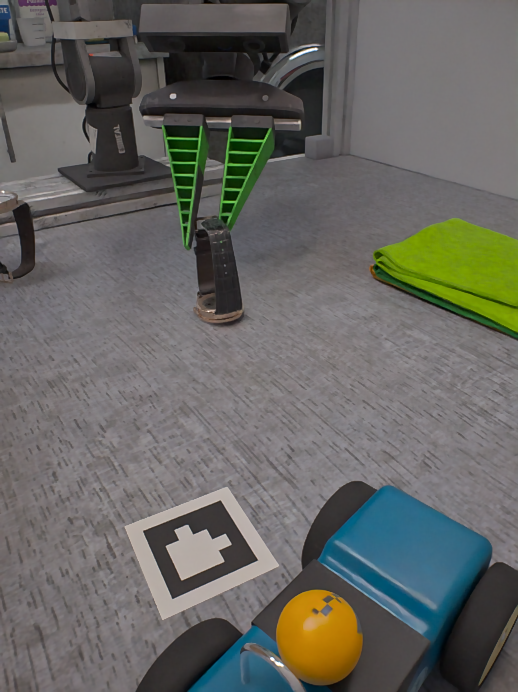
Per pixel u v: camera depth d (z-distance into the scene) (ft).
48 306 1.736
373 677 0.587
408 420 1.221
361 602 0.663
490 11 2.422
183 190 1.598
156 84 4.819
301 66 4.935
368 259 2.008
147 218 2.461
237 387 1.342
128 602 0.855
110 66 2.327
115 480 1.082
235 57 1.608
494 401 1.273
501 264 1.755
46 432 1.211
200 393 1.324
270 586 0.875
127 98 2.442
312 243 2.156
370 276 1.880
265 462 1.117
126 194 2.498
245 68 1.647
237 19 1.445
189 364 1.434
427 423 1.211
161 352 1.487
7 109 4.322
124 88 2.405
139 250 2.130
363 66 3.152
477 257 1.807
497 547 0.928
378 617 0.646
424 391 1.312
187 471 1.100
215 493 1.047
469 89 2.627
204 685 0.583
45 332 1.594
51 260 2.063
